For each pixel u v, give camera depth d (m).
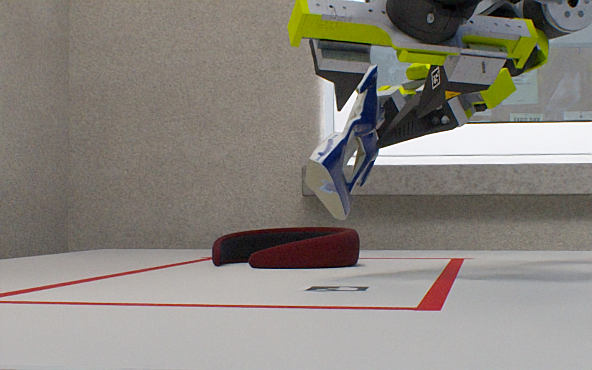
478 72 0.830
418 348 0.471
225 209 1.712
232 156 1.712
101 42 1.755
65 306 0.676
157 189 1.733
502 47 0.824
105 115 1.751
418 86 1.001
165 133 1.732
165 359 0.438
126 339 0.505
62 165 1.737
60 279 0.936
